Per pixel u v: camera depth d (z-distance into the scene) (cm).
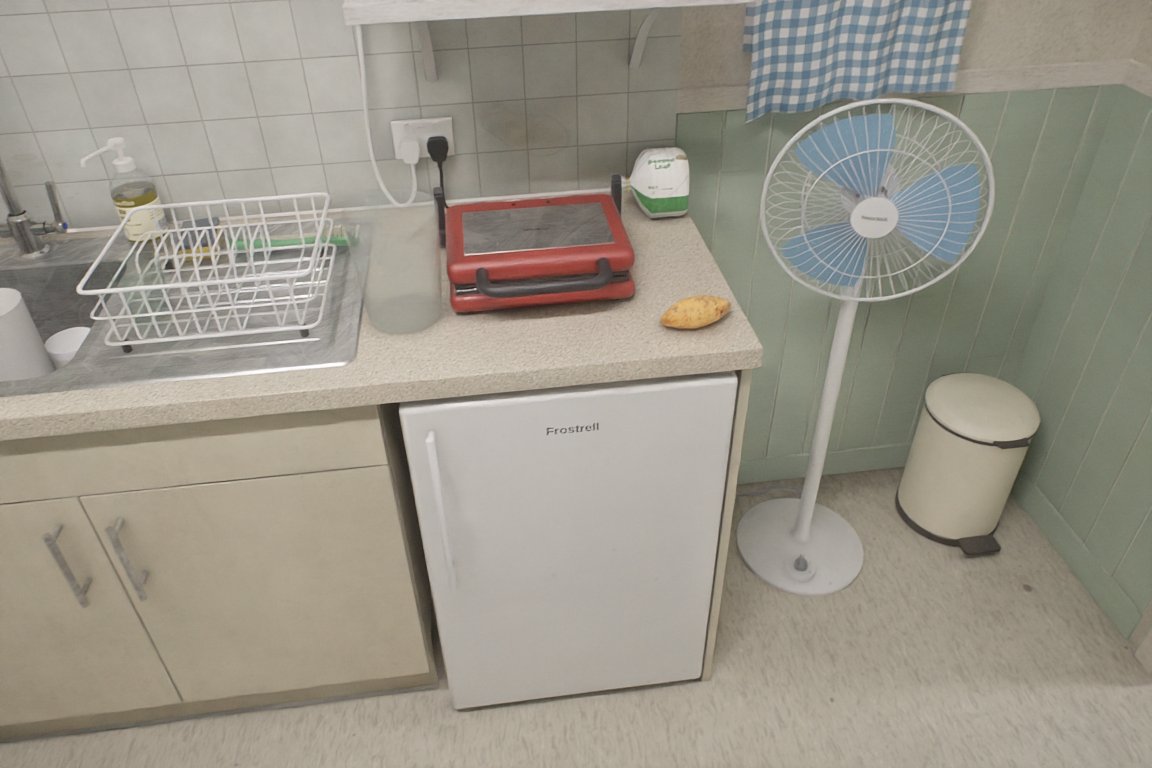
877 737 168.0
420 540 168.6
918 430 203.9
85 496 128.7
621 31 152.3
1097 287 183.5
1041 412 206.3
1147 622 178.6
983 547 201.4
